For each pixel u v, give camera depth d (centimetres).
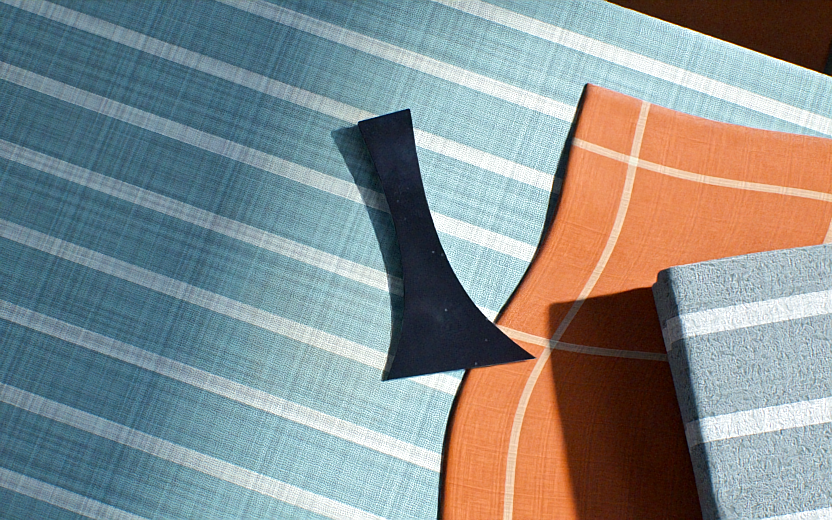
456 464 90.0
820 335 88.1
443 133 94.0
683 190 93.5
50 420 90.2
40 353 90.9
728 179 93.7
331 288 92.0
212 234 92.5
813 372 87.7
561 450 90.4
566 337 91.6
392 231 92.7
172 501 89.4
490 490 89.8
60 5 95.0
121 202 92.7
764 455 86.8
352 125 93.9
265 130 93.8
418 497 89.7
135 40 94.7
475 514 89.5
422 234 92.1
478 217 93.0
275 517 89.4
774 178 93.7
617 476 90.1
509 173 93.6
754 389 87.4
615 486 90.0
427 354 91.0
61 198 92.7
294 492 89.6
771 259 89.0
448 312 91.4
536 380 91.1
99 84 94.1
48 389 90.5
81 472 89.6
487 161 93.7
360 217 92.8
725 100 94.7
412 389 90.9
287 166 93.4
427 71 94.7
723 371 87.6
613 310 92.0
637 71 95.0
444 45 95.0
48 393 90.5
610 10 95.7
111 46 94.6
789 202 93.5
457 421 90.5
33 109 93.7
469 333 91.2
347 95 94.3
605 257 92.6
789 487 86.4
